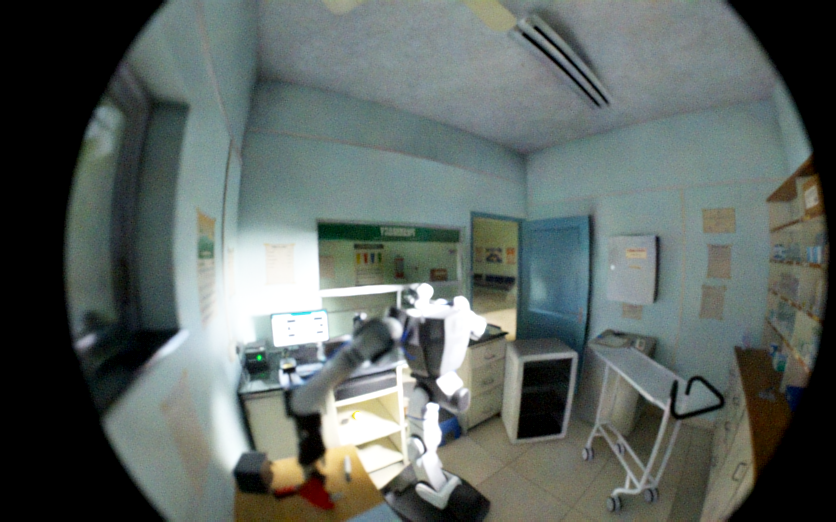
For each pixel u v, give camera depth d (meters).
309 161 1.731
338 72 1.542
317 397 0.591
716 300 1.560
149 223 0.443
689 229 1.761
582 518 1.041
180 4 0.233
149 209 0.441
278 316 1.514
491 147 2.893
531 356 1.834
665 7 0.735
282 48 1.181
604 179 2.431
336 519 0.526
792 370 0.629
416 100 2.022
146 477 0.184
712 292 1.593
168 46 0.265
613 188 2.357
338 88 1.743
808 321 0.589
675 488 1.023
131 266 0.397
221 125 0.821
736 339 1.384
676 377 1.133
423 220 2.361
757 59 0.722
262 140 1.506
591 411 1.984
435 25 1.171
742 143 1.272
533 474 1.500
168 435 0.308
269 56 1.220
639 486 0.966
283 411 1.155
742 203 1.349
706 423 1.471
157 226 0.459
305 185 1.727
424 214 2.366
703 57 0.958
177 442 0.334
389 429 1.594
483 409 2.106
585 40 1.166
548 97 1.884
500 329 2.276
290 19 0.968
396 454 1.661
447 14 1.085
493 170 2.915
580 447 1.713
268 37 1.055
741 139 1.272
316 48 1.254
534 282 3.106
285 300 1.666
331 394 1.347
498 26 0.851
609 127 2.247
